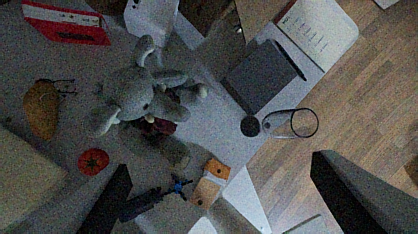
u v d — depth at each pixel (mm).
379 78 1594
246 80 548
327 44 646
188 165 549
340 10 670
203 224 1270
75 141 502
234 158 575
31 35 502
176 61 561
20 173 449
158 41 518
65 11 436
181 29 569
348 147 1514
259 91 553
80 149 503
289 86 622
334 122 1507
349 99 1541
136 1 475
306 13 638
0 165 445
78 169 500
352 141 1523
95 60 522
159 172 534
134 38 544
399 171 1566
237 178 1329
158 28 469
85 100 512
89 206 52
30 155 453
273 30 624
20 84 491
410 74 1632
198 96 523
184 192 543
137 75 360
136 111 360
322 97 1502
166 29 470
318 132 1478
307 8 640
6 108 484
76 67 513
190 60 569
